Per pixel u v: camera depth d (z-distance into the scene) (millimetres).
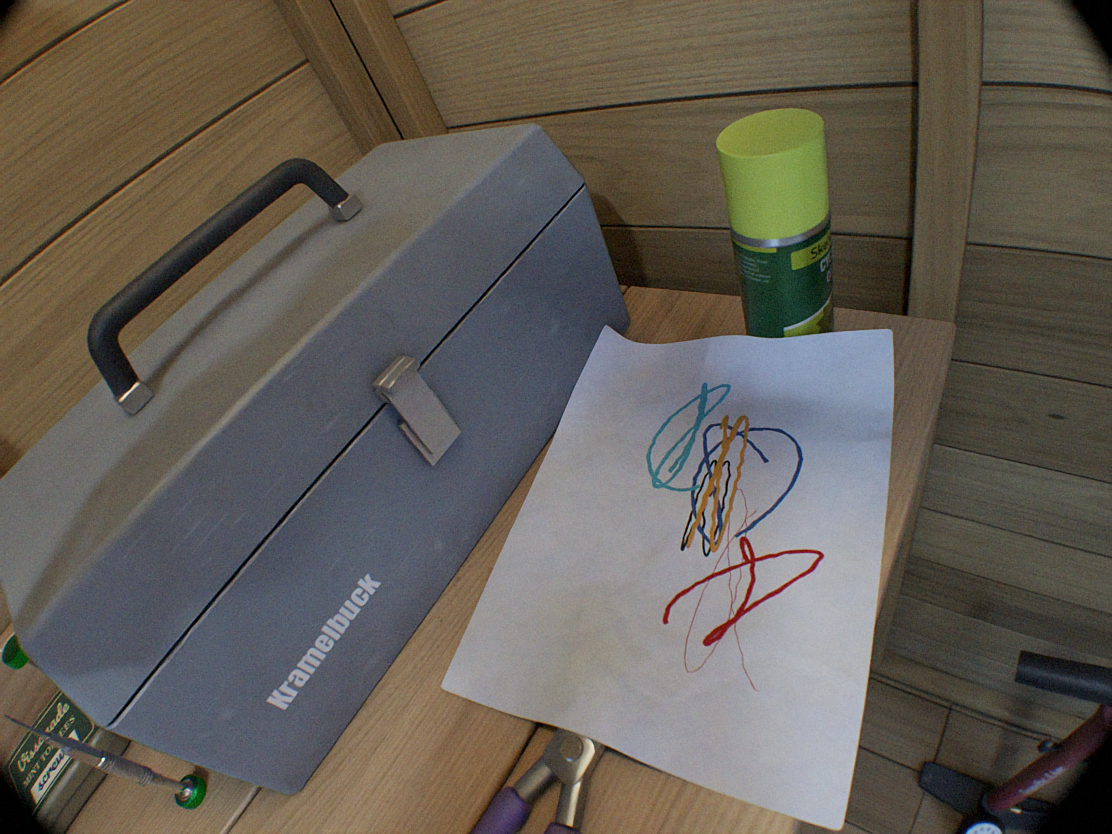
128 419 284
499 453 377
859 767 864
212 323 328
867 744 883
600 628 307
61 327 423
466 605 351
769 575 296
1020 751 778
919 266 391
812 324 350
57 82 380
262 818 297
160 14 425
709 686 270
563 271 391
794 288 330
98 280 439
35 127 377
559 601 330
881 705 915
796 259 317
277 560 266
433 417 314
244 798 309
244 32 483
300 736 294
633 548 337
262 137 519
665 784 248
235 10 471
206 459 241
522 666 310
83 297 432
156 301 478
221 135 490
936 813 774
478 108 559
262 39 497
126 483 240
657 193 518
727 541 317
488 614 340
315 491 275
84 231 423
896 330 376
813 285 331
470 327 334
